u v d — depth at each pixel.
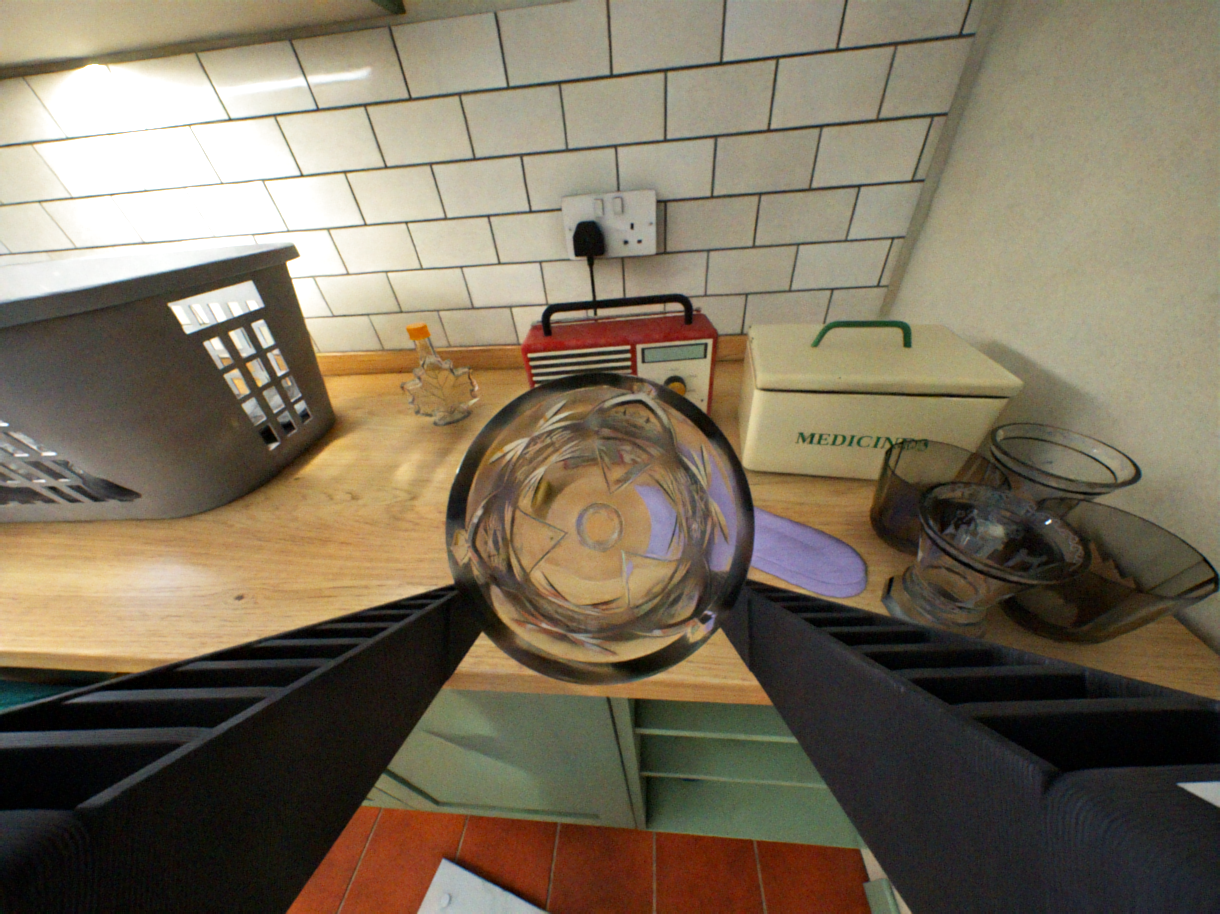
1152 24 0.326
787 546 0.375
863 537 0.383
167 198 0.650
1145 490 0.335
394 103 0.553
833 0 0.464
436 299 0.724
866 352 0.422
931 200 0.587
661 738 0.596
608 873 0.819
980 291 0.501
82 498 0.453
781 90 0.516
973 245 0.511
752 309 0.694
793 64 0.500
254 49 0.528
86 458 0.400
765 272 0.655
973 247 0.511
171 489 0.451
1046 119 0.415
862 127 0.533
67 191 0.655
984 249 0.494
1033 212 0.430
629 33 0.493
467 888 0.808
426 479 0.512
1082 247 0.382
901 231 0.605
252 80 0.548
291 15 0.481
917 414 0.386
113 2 0.417
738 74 0.509
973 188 0.510
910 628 0.068
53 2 0.407
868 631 0.066
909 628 0.068
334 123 0.572
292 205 0.643
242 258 0.453
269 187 0.629
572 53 0.508
